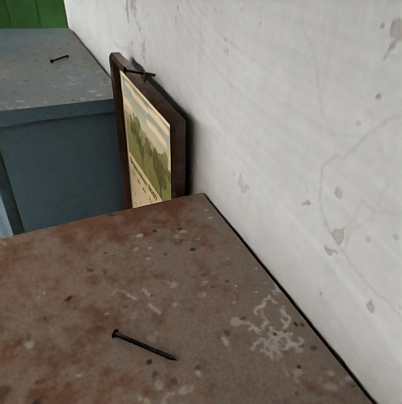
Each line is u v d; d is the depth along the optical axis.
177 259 0.355
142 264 0.347
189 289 0.328
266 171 0.319
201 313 0.310
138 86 0.478
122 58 0.548
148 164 0.557
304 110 0.261
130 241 0.370
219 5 0.325
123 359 0.275
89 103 0.615
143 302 0.315
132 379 0.265
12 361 0.270
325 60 0.234
